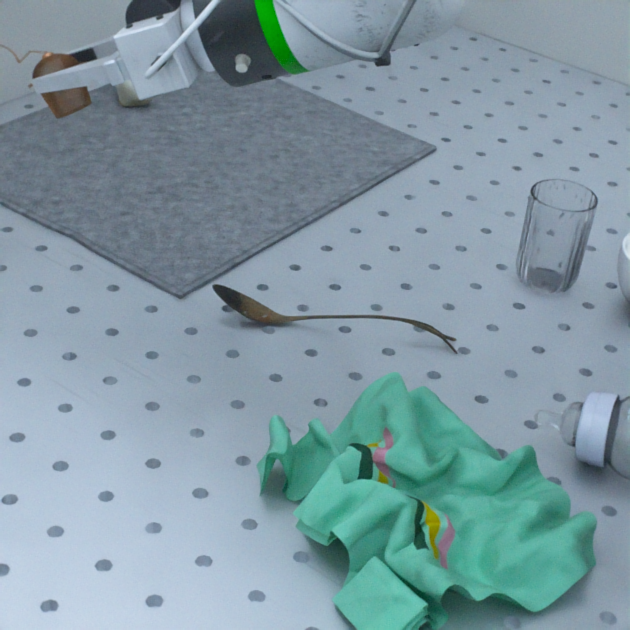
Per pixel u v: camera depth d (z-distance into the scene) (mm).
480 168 1430
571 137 1521
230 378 1062
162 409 1020
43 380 1037
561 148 1493
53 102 1016
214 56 929
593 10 1656
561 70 1697
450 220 1323
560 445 1027
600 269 1267
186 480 952
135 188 1312
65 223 1241
